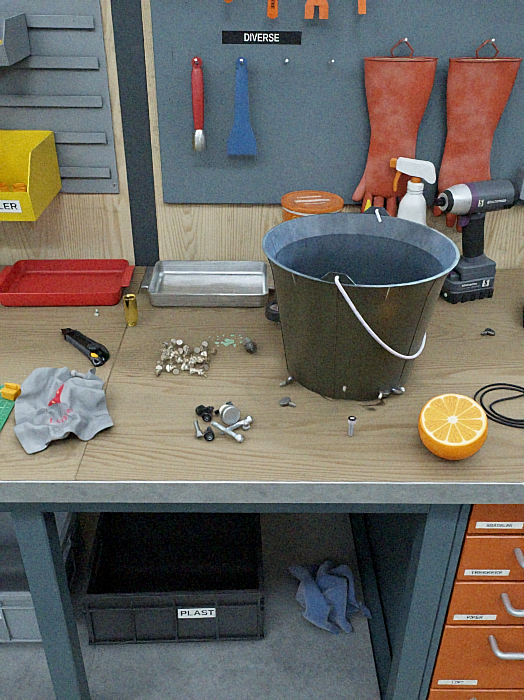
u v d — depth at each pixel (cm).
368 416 108.6
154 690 143.5
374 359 106.7
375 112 137.3
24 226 155.2
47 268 154.7
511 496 96.7
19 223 154.8
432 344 129.1
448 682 127.4
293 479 95.4
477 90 134.6
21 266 154.0
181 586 165.6
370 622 160.8
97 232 156.1
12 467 97.0
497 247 158.7
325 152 145.5
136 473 96.1
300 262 122.9
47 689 143.5
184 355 123.2
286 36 133.6
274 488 95.6
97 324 134.6
